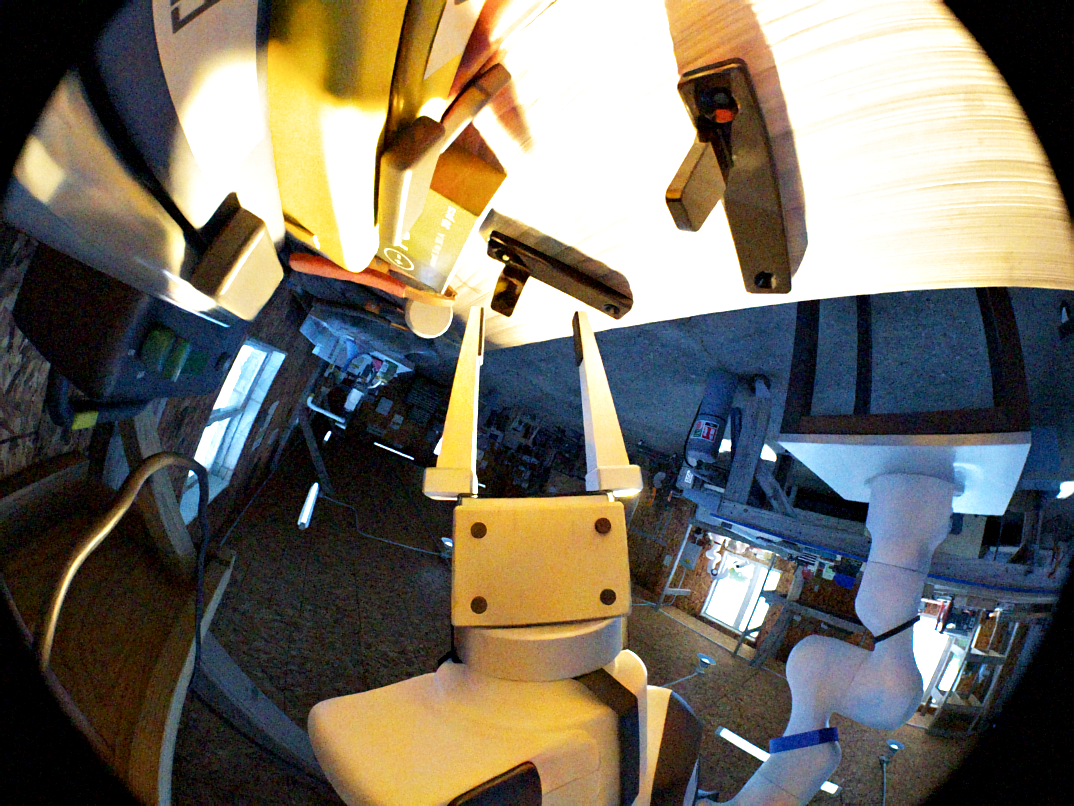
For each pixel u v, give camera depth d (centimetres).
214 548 43.9
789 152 7.1
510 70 8.5
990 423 15.8
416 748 5.5
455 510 11.3
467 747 5.9
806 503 414.0
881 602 27.1
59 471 19.0
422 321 29.5
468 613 9.8
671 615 450.6
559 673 8.4
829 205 7.8
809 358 45.7
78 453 26.0
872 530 35.4
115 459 35.7
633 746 7.1
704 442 190.0
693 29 5.2
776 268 10.9
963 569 56.0
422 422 919.1
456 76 5.8
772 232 9.6
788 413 45.6
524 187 13.9
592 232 15.1
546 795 5.3
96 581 19.1
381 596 217.3
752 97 5.9
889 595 26.5
